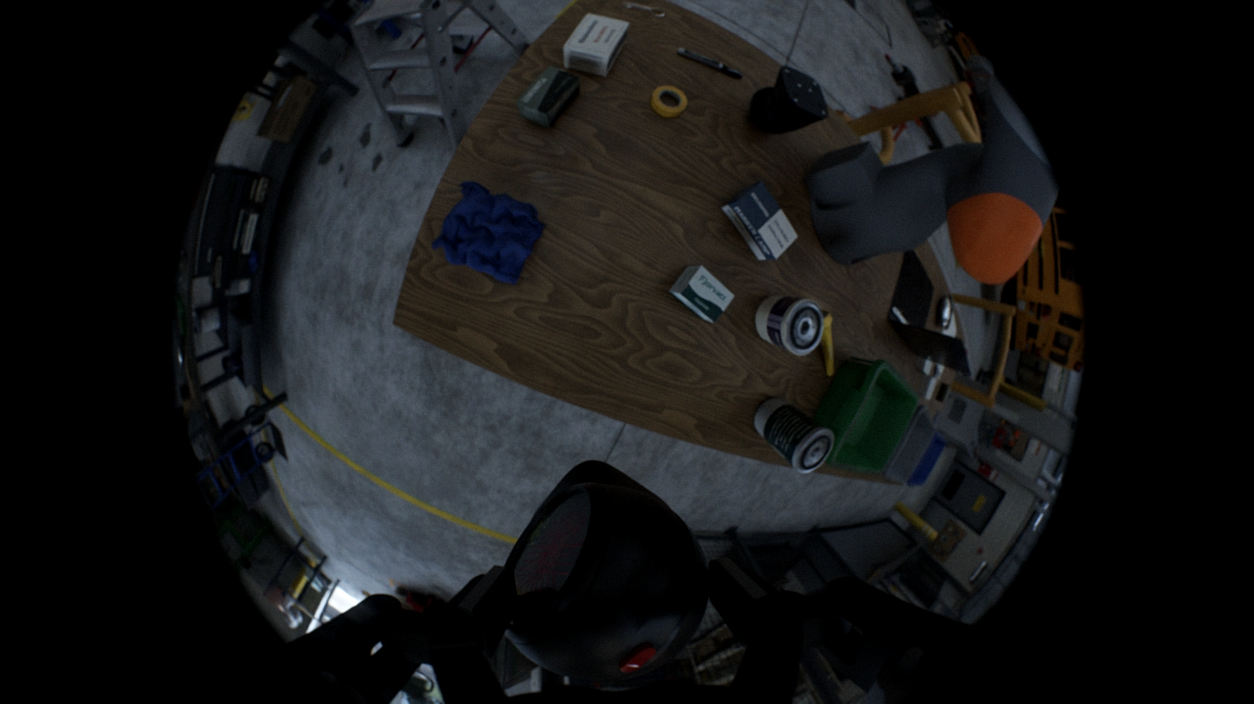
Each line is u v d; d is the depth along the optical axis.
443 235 0.373
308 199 0.797
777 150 0.430
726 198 0.441
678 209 0.435
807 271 0.499
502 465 1.385
